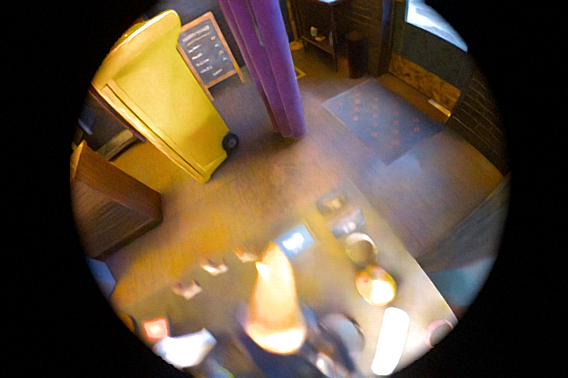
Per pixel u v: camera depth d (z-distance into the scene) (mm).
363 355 353
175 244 1644
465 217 1205
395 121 1733
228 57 2376
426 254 1032
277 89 1466
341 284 436
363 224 492
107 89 950
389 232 467
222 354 164
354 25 1927
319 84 2252
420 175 1436
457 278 417
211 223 1664
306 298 439
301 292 448
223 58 2360
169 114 1355
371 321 384
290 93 1443
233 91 2617
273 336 197
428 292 382
